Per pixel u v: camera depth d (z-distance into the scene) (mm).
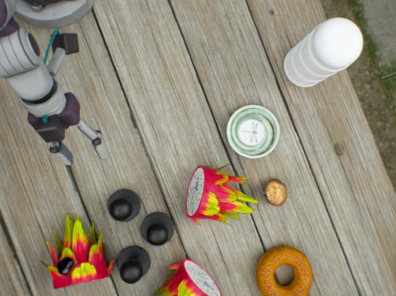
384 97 1668
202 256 801
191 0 821
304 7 841
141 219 793
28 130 782
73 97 515
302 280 784
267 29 833
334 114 837
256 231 815
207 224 804
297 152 827
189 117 810
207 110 814
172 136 806
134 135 799
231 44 825
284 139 826
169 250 795
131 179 795
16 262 771
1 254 768
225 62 822
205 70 818
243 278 806
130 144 798
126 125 799
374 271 830
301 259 785
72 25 798
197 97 813
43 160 782
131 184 795
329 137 834
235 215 796
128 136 798
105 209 788
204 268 800
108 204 779
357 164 837
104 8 805
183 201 802
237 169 815
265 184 818
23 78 451
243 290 805
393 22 1687
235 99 821
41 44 791
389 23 1685
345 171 834
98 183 789
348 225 830
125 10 808
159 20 813
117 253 786
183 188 803
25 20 782
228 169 813
